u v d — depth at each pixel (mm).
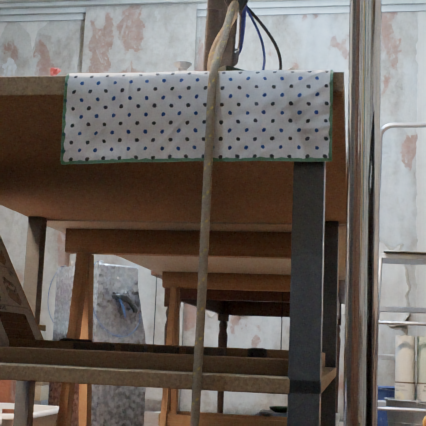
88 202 1785
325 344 1854
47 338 6227
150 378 955
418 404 3649
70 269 4466
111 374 963
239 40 1510
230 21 1040
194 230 2114
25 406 1946
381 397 5162
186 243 2116
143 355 1026
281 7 6293
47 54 6586
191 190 1599
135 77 1003
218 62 987
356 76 656
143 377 956
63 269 4529
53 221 2064
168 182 1532
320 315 934
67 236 2172
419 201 5928
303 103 960
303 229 952
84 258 2135
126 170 1443
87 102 1006
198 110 980
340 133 1142
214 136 973
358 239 636
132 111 993
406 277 5859
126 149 986
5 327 1549
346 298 637
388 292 5863
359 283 630
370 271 631
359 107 652
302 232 952
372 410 618
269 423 3047
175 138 981
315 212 953
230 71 989
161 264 3014
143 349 1334
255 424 3055
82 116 1005
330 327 1858
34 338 1667
